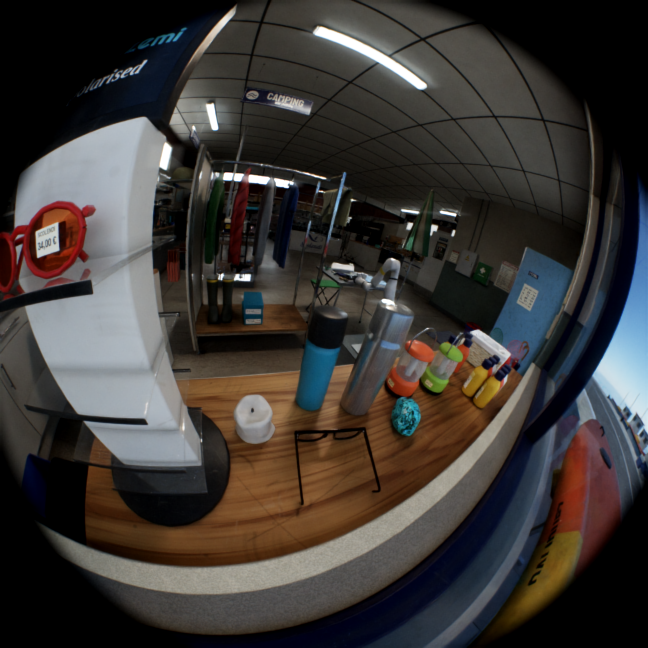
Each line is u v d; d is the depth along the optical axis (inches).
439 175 119.93
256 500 9.41
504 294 122.71
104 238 2.49
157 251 93.13
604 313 5.67
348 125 84.29
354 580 4.59
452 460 14.49
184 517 6.26
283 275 157.28
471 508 8.17
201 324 59.03
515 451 11.50
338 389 20.56
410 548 6.23
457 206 177.30
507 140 35.81
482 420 19.83
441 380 21.67
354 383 16.46
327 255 315.98
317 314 13.03
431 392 22.44
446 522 7.53
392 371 21.60
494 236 121.55
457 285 164.96
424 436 16.90
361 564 5.48
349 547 6.38
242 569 4.18
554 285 66.89
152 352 5.37
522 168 47.19
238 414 12.00
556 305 67.24
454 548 5.17
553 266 65.19
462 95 25.25
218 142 115.58
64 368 2.80
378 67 25.90
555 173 29.37
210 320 59.60
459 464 11.73
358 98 52.05
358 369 15.90
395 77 29.80
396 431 17.05
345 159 153.03
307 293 131.65
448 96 29.92
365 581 4.52
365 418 17.86
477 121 36.38
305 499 10.33
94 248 2.40
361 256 281.34
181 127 68.31
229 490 9.39
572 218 45.29
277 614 2.28
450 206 190.08
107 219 2.29
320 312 13.10
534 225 84.70
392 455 14.65
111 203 2.14
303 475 11.90
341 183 48.20
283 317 76.45
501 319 105.82
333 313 13.35
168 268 42.80
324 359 14.14
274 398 17.51
